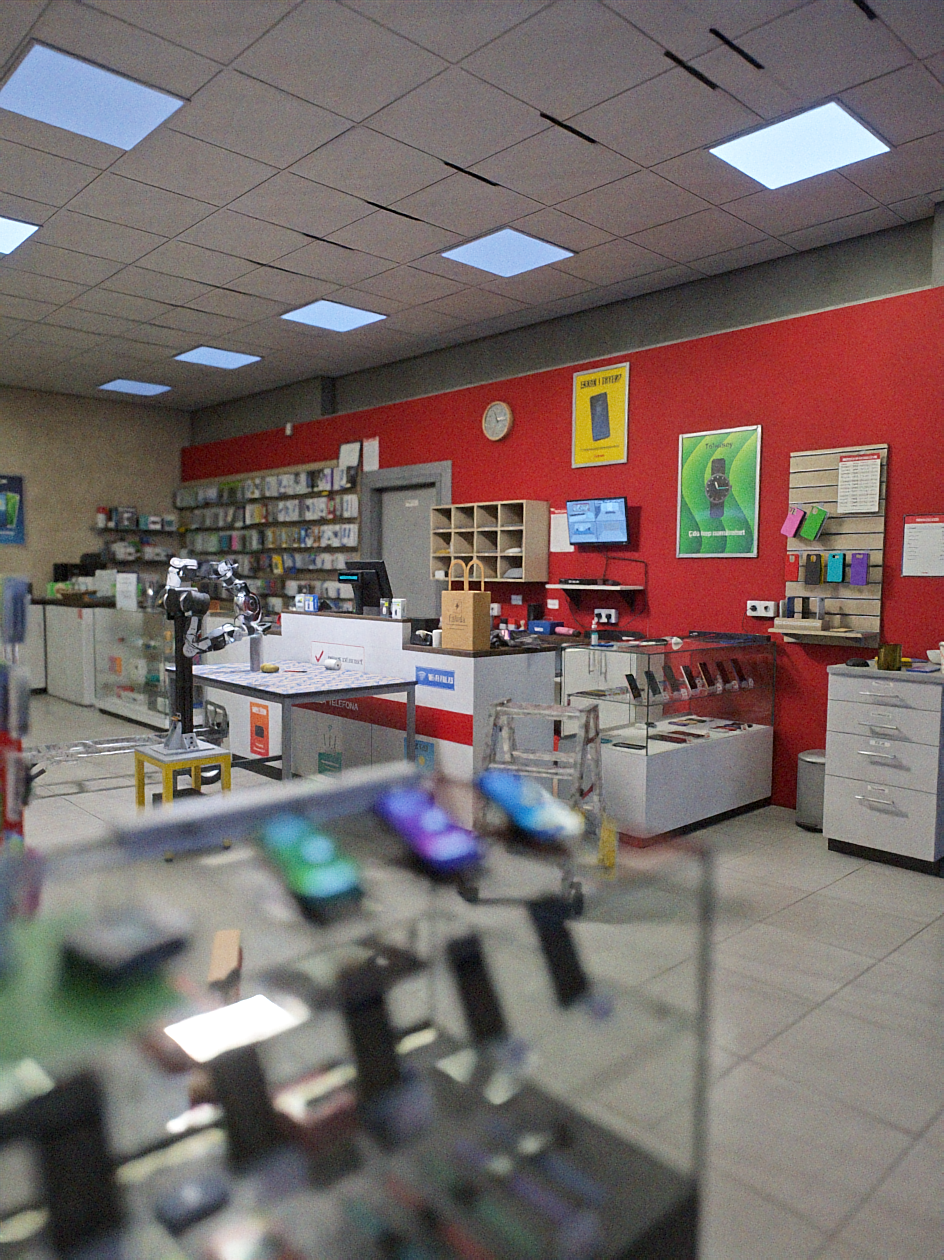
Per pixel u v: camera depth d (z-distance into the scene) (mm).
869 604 4577
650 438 5548
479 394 6657
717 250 5085
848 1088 2274
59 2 2901
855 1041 2503
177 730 4108
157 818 1201
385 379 7966
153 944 813
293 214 4626
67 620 8583
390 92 3433
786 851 4207
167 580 4269
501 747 4292
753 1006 2700
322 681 4269
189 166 4082
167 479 10286
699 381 5274
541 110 3556
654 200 4409
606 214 4587
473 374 7126
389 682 4255
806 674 4865
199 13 2955
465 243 4982
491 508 6485
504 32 3048
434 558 6781
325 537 8067
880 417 4515
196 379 8749
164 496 10274
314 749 5162
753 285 5315
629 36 3060
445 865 1052
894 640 4512
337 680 4313
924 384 4353
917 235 4626
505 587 6544
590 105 3515
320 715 5100
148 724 7242
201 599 3971
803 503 4828
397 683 4249
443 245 5047
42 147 3910
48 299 6137
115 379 8700
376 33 3056
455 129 3716
